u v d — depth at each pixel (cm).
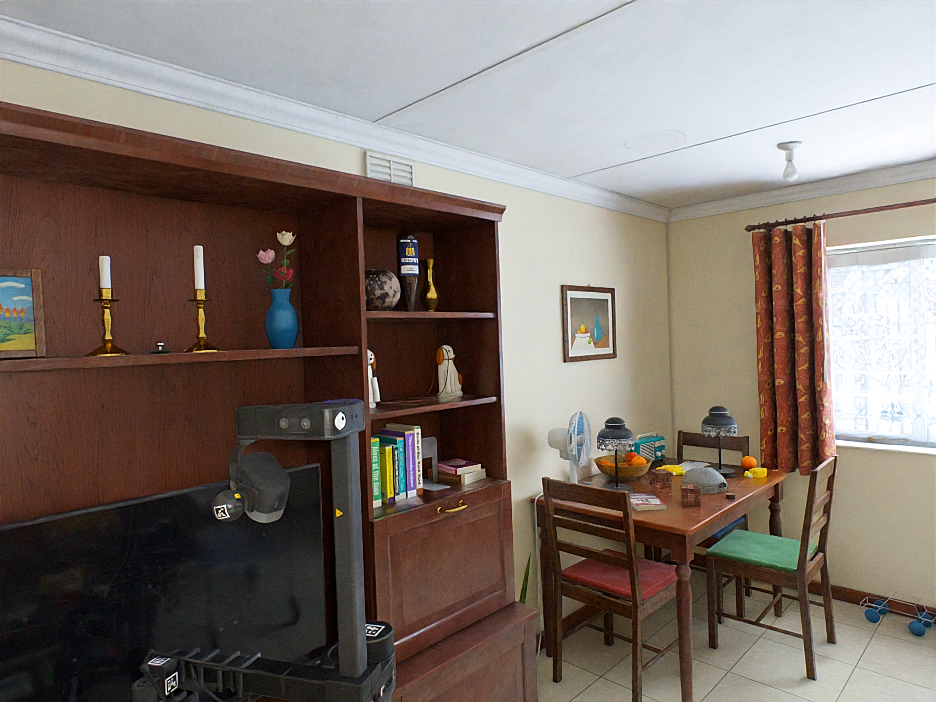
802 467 319.3
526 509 282.3
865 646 279.1
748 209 354.6
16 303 129.5
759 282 332.9
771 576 264.0
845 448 323.6
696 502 256.0
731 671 262.6
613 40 160.4
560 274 305.2
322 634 166.8
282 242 166.9
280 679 108.9
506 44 160.5
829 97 205.8
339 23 147.0
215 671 114.5
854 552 322.3
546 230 297.3
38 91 148.3
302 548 162.9
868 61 178.8
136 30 146.9
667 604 329.4
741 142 252.0
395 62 168.6
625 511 229.2
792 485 342.8
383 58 165.9
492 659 191.1
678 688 251.5
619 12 145.8
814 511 258.8
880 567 314.2
